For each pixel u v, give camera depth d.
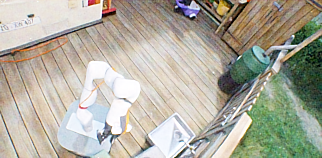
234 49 3.053
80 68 1.882
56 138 1.388
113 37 2.321
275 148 2.803
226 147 0.929
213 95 2.328
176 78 2.277
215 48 2.969
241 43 2.875
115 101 0.629
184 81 2.293
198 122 2.006
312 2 1.836
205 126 2.005
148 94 2.001
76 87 1.740
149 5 3.050
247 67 1.928
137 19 2.703
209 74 2.536
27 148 1.249
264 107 3.233
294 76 4.630
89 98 0.904
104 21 2.437
